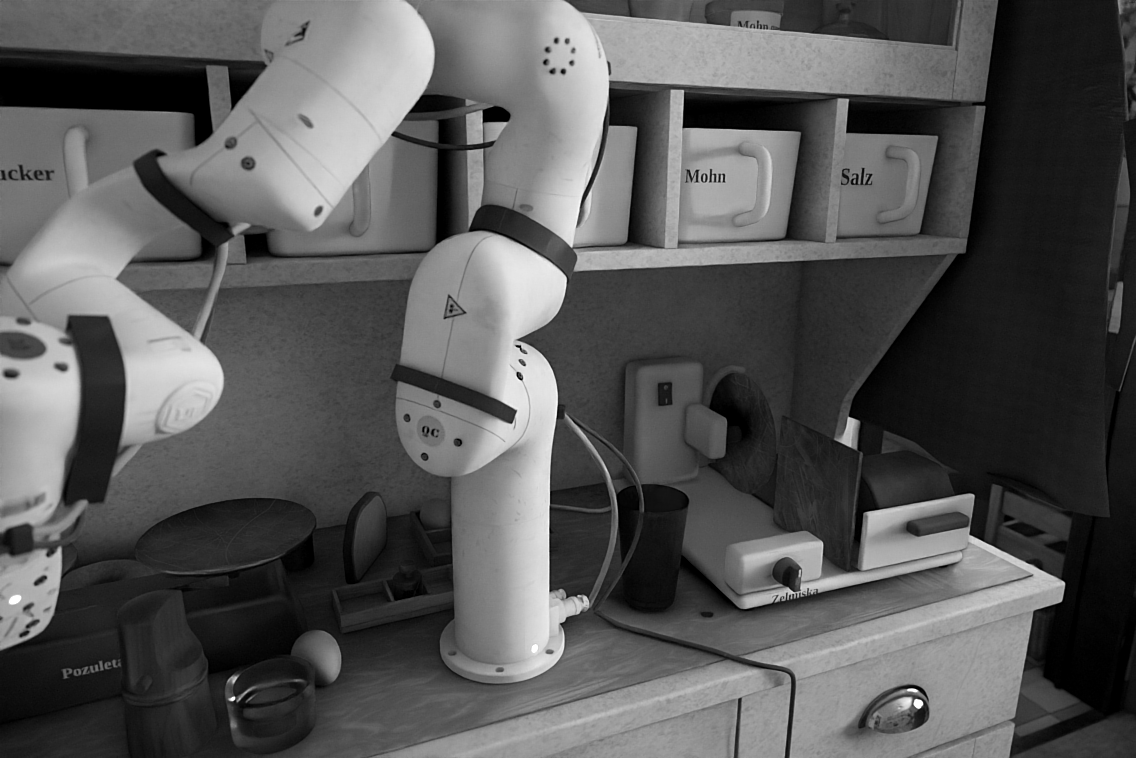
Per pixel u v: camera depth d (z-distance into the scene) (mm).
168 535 772
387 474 1071
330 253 732
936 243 977
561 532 1042
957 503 916
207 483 981
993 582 923
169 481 963
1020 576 937
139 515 959
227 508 830
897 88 897
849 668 844
